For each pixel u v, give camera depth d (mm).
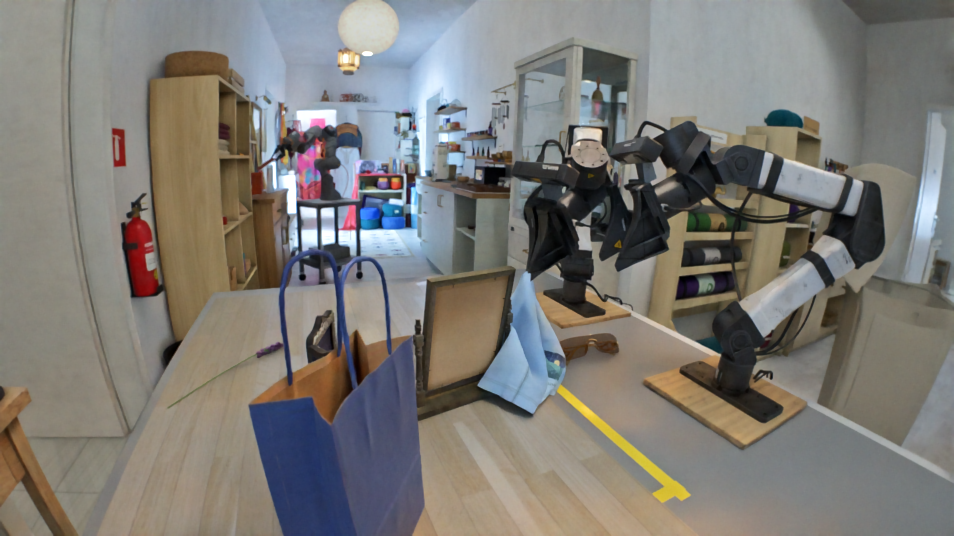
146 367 1342
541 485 449
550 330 662
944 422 1405
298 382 286
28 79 865
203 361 667
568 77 1810
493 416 589
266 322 870
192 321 1703
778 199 564
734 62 2034
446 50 5019
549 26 2646
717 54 1970
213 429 489
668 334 906
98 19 924
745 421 541
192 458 426
